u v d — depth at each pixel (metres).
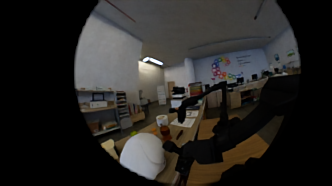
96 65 0.860
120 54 1.770
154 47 3.971
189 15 2.123
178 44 4.169
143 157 0.101
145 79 5.318
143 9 1.399
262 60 4.431
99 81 0.926
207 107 2.851
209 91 0.449
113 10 0.828
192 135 0.435
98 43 0.859
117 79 1.584
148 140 0.195
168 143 0.167
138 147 0.134
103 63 1.100
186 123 0.672
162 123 0.612
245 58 5.291
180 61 7.275
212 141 0.088
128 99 1.847
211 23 2.584
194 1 1.497
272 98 0.051
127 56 2.100
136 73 2.500
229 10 1.714
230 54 5.950
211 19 2.338
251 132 0.052
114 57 1.516
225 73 5.890
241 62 5.421
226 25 2.621
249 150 0.113
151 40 3.237
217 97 2.803
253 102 1.735
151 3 1.291
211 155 0.061
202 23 2.599
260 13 1.269
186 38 3.665
